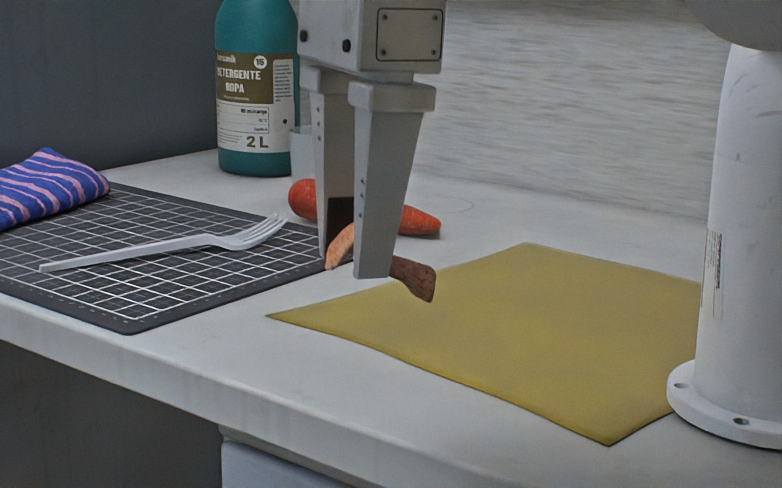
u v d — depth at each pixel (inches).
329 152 22.73
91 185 45.05
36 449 50.97
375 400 27.29
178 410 57.60
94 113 51.71
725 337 25.60
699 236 42.28
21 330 33.71
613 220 44.41
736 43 21.73
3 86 47.76
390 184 21.28
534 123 48.78
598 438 25.31
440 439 25.28
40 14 48.55
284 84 49.89
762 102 24.13
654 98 45.12
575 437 25.47
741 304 25.10
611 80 46.11
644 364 29.67
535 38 47.88
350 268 37.72
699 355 26.71
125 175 50.98
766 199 24.21
